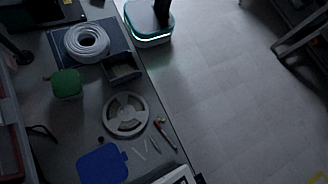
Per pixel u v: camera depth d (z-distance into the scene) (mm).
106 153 576
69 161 610
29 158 411
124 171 570
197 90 1832
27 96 651
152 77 1768
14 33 717
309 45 2179
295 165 1790
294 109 2034
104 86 728
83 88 706
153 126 717
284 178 1715
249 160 1697
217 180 1565
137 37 1673
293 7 2375
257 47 2244
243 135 1774
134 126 698
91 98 699
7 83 451
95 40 737
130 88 750
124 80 734
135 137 686
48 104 657
